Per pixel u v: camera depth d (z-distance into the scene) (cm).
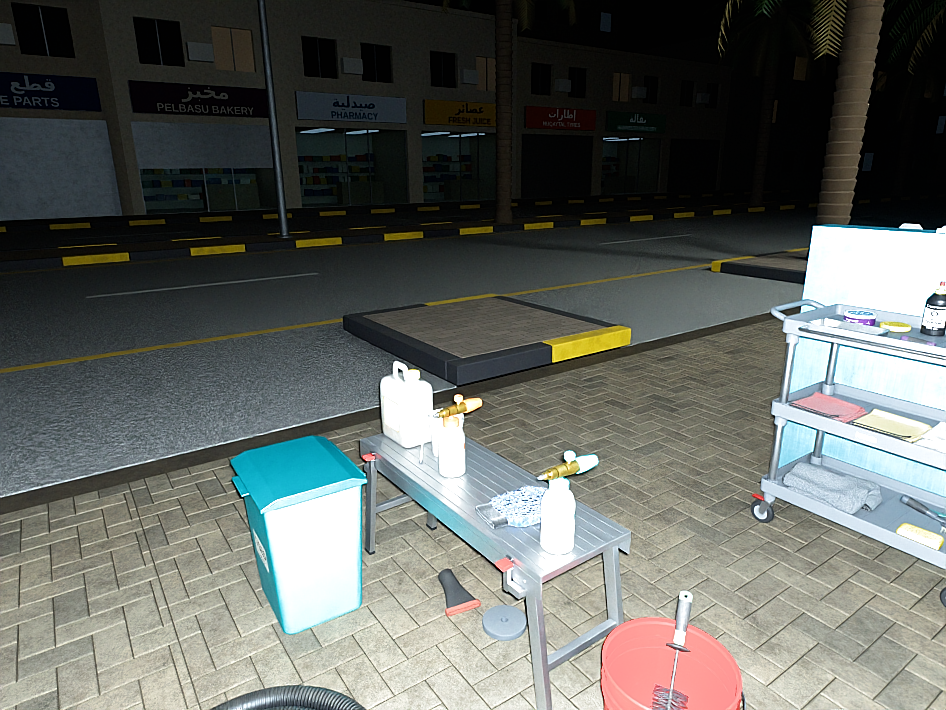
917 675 181.2
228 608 212.8
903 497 229.8
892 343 203.9
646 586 220.8
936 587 218.6
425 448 217.5
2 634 201.1
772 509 255.0
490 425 362.4
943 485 244.0
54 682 181.8
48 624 205.4
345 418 376.8
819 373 276.8
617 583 170.9
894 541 214.2
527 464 313.7
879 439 212.5
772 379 436.7
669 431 351.4
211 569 233.3
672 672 148.4
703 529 255.4
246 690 178.2
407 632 200.5
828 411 238.5
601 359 488.9
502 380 442.3
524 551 157.9
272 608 209.4
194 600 216.2
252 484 192.2
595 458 158.3
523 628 198.1
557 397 406.3
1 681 182.3
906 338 211.1
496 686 178.6
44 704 174.2
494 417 375.1
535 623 155.1
